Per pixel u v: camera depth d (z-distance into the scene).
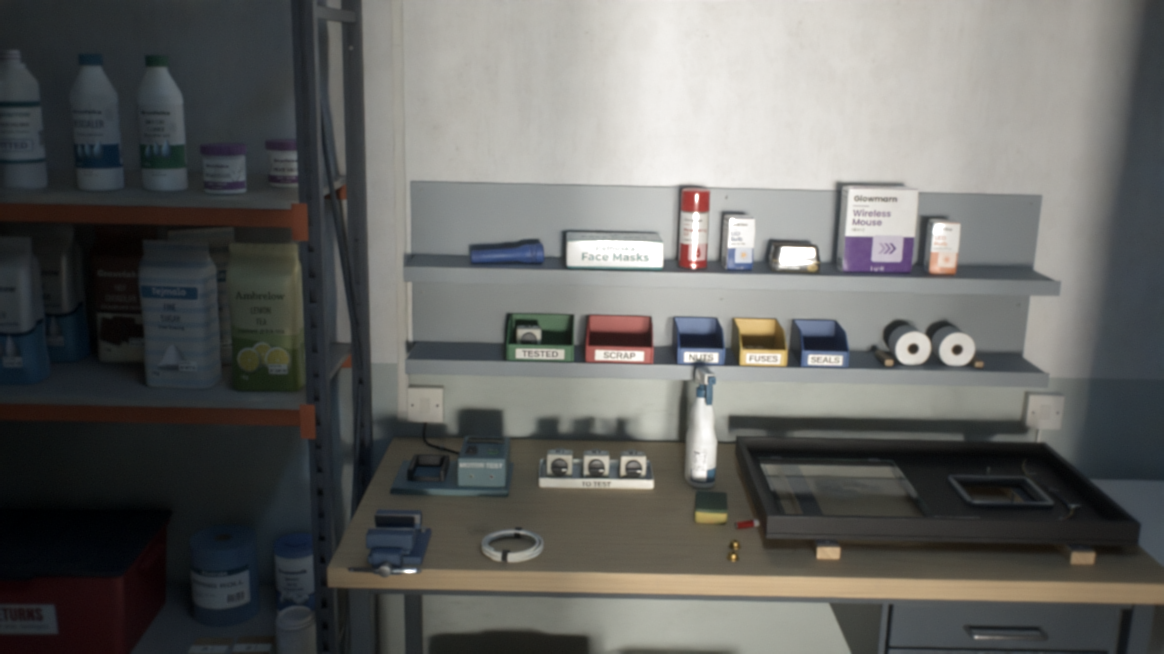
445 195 2.528
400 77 2.463
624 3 2.441
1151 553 2.213
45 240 2.363
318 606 2.276
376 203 2.546
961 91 2.488
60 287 2.359
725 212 2.538
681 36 2.458
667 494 2.349
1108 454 2.694
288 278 2.176
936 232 2.435
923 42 2.462
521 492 2.341
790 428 2.677
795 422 2.674
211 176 2.128
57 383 2.255
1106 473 2.706
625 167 2.527
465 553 2.051
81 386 2.239
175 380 2.231
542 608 2.790
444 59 2.469
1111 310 2.609
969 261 2.566
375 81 2.480
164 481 2.707
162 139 2.138
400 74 2.461
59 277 2.354
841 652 2.821
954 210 2.538
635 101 2.492
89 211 2.085
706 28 2.454
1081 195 2.544
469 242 2.554
